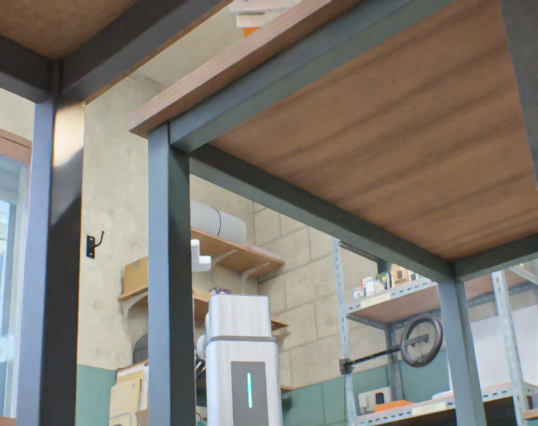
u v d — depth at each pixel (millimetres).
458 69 703
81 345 3403
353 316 3936
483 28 652
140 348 3551
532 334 3244
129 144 3987
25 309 586
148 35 578
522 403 2807
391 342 3727
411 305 3517
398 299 3428
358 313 3573
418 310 3591
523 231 1055
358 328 3899
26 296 590
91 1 591
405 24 598
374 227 998
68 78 638
